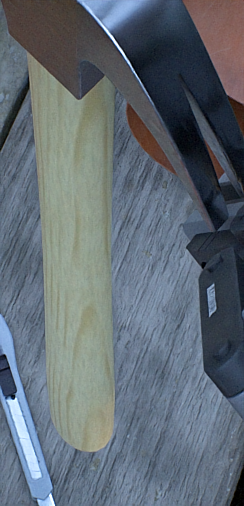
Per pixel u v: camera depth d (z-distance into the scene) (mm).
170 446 868
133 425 874
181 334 899
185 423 874
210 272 364
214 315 340
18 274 917
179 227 929
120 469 863
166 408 879
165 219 932
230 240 387
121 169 948
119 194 940
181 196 939
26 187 943
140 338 898
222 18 835
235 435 871
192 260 920
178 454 866
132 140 957
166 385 885
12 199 939
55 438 871
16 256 922
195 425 874
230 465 863
